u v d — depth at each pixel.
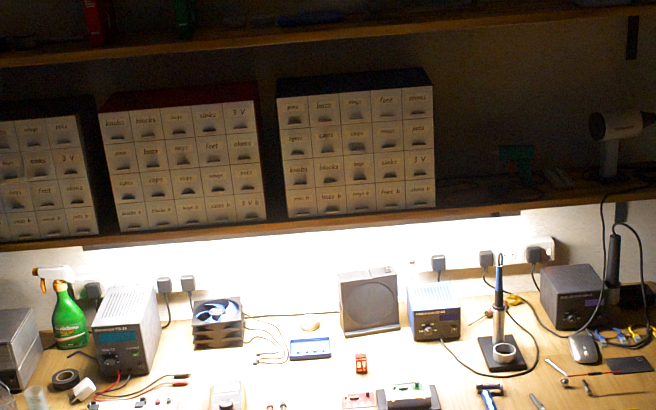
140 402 1.739
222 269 2.037
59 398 1.803
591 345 1.793
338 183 1.757
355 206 1.779
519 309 2.000
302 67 1.835
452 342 1.888
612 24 1.811
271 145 1.908
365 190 1.764
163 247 2.008
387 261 2.038
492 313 1.971
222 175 1.743
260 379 1.812
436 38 1.815
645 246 2.039
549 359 1.792
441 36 1.814
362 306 1.926
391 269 1.931
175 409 1.716
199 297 2.067
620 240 1.870
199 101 1.697
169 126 1.696
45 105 1.775
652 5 1.608
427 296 1.921
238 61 1.826
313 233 2.002
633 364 1.742
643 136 1.920
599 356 1.786
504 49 1.829
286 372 1.829
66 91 1.844
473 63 1.840
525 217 1.998
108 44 1.662
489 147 1.922
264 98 1.862
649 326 1.864
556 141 1.920
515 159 1.837
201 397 1.766
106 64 1.821
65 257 2.013
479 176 1.927
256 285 2.057
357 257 2.032
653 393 1.648
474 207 1.777
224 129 1.702
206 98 1.715
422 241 2.018
